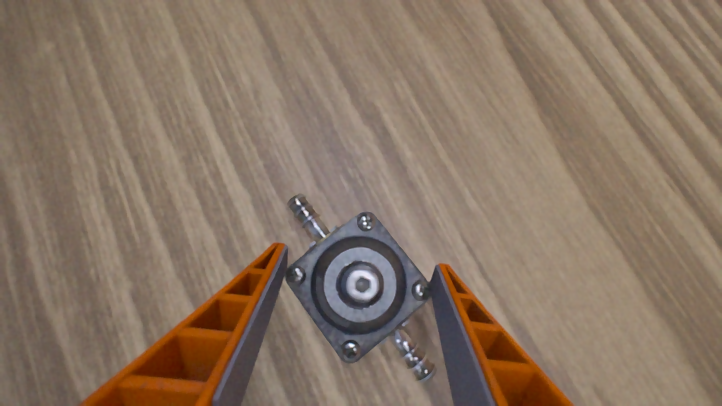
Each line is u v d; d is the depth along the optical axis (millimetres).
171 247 136
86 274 132
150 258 135
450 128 154
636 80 165
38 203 138
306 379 127
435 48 165
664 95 164
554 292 138
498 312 136
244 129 150
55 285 131
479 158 151
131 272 133
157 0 164
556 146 155
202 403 53
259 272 90
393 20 167
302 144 149
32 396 121
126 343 127
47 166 142
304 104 154
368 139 151
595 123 158
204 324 74
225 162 146
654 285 141
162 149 146
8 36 156
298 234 140
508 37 168
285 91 155
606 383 131
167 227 138
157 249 136
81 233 136
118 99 151
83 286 131
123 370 56
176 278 133
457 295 94
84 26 159
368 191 145
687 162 155
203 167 145
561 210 147
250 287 91
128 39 158
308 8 167
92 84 152
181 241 137
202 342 67
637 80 165
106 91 151
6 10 159
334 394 126
